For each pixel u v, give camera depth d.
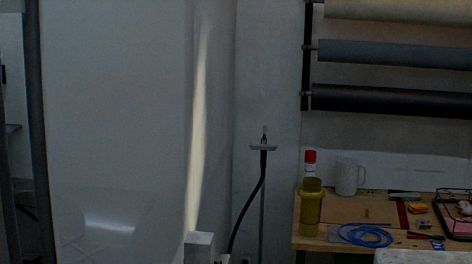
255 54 3.104
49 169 0.862
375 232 2.687
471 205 3.028
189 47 1.854
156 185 1.510
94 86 1.023
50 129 0.858
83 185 1.008
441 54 2.778
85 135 1.000
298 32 3.041
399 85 3.057
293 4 3.000
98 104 1.050
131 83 1.267
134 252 1.366
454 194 3.176
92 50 1.002
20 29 3.219
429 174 3.183
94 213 1.065
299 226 2.694
